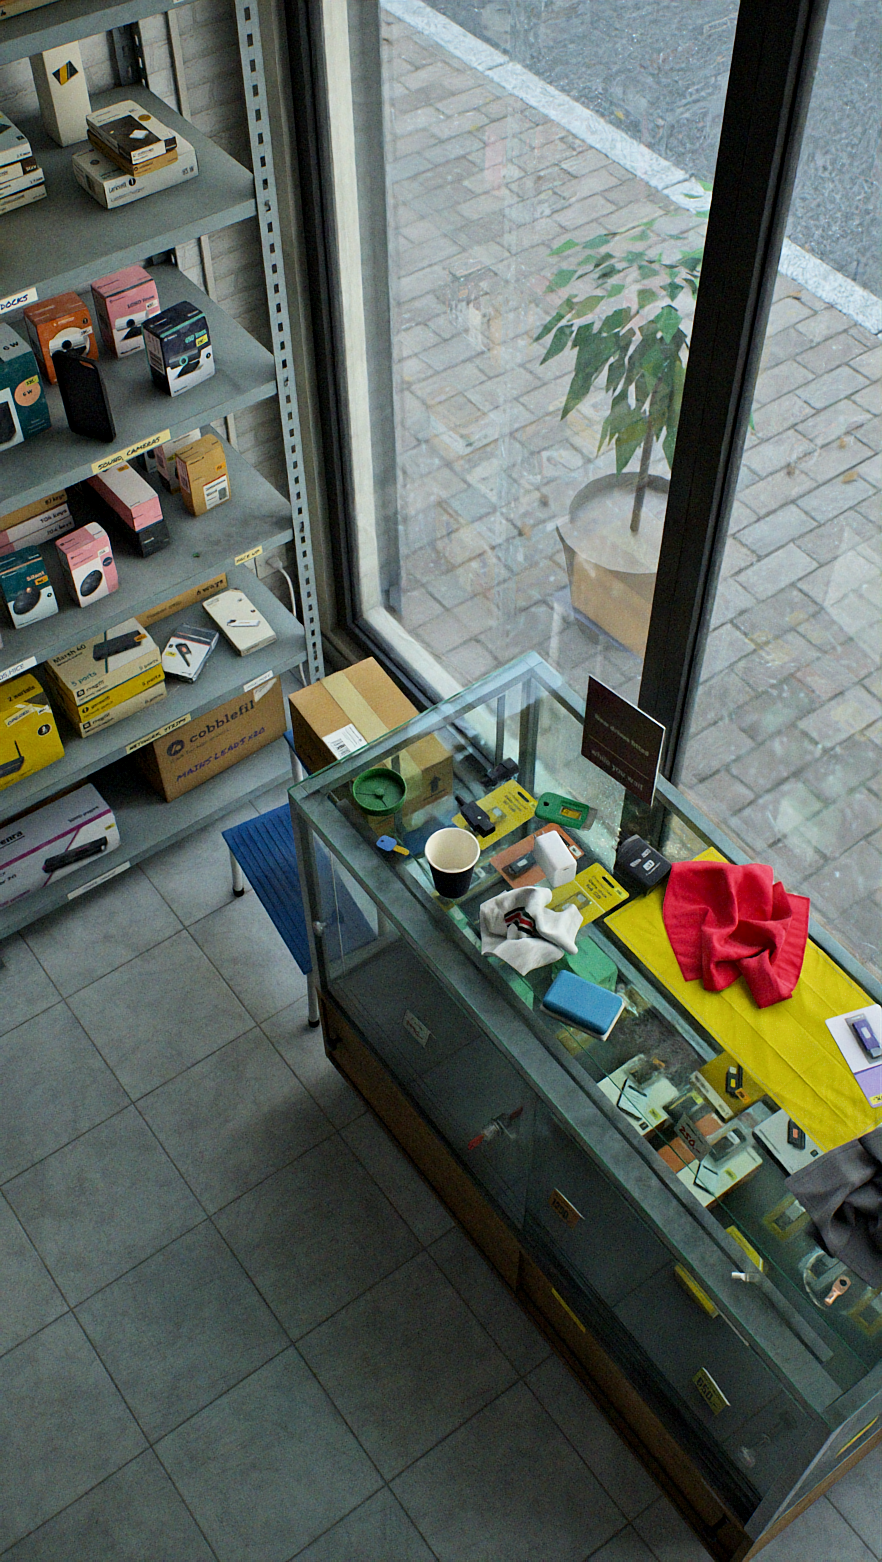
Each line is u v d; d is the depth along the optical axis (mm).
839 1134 2038
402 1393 2750
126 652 3027
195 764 3394
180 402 2642
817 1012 2152
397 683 3616
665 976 2188
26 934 3350
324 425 3249
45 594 2768
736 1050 2115
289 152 2764
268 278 2521
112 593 2847
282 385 2695
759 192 1868
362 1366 2779
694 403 2173
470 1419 2722
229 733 3401
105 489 2860
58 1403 2740
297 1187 2990
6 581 2699
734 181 1894
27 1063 3157
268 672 3202
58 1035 3197
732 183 1899
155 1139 3053
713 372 2105
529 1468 2672
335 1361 2785
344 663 3748
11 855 3182
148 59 2633
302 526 2972
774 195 1871
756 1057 2108
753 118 1817
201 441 2904
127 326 2680
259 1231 2936
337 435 3252
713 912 2251
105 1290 2866
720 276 1999
